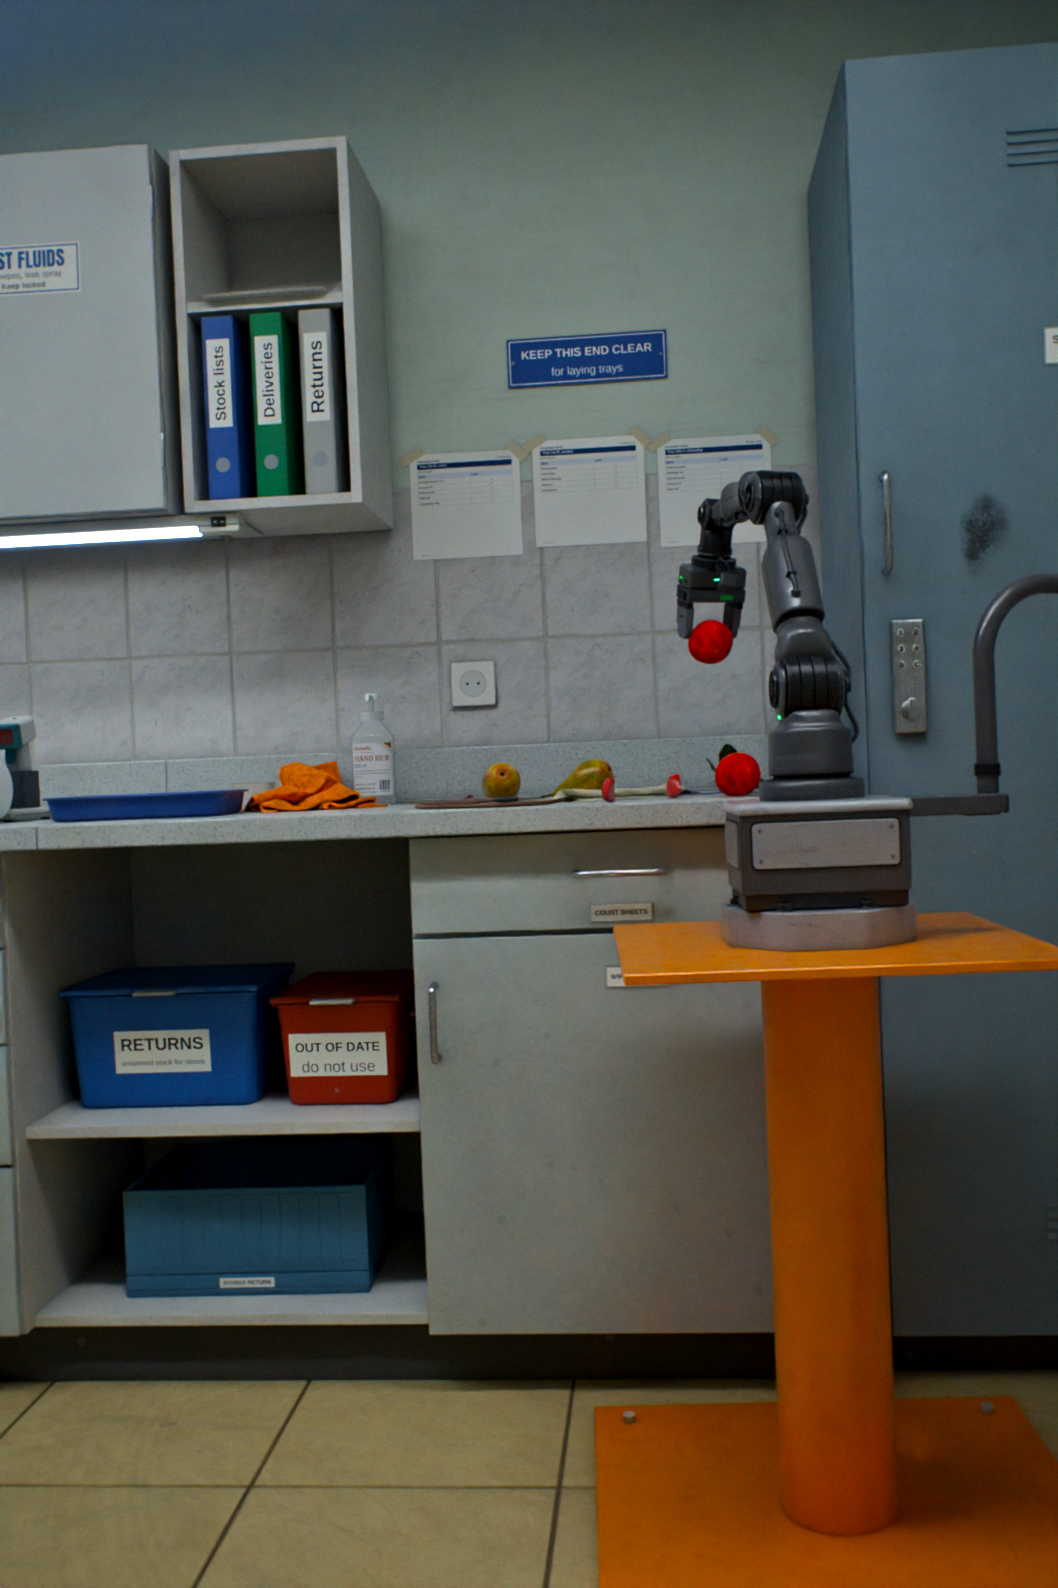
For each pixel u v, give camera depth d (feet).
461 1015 7.277
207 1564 5.925
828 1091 5.811
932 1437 6.639
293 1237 7.823
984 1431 6.676
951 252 7.186
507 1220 7.275
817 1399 5.855
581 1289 7.247
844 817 5.730
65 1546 6.087
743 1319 7.178
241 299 8.260
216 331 8.276
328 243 9.151
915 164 7.194
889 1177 7.291
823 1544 5.779
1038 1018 7.212
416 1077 8.487
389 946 9.195
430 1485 6.481
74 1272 8.211
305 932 9.241
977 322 7.180
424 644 9.207
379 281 9.035
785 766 5.909
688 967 5.367
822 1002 5.808
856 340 7.234
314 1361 7.644
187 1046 7.931
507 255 9.115
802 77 8.935
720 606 9.032
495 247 9.121
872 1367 5.854
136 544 9.356
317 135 9.209
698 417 9.027
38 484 8.236
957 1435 6.648
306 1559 5.907
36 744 9.439
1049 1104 7.215
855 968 5.218
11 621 9.439
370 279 8.735
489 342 9.135
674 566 9.053
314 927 9.235
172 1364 7.713
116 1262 8.473
